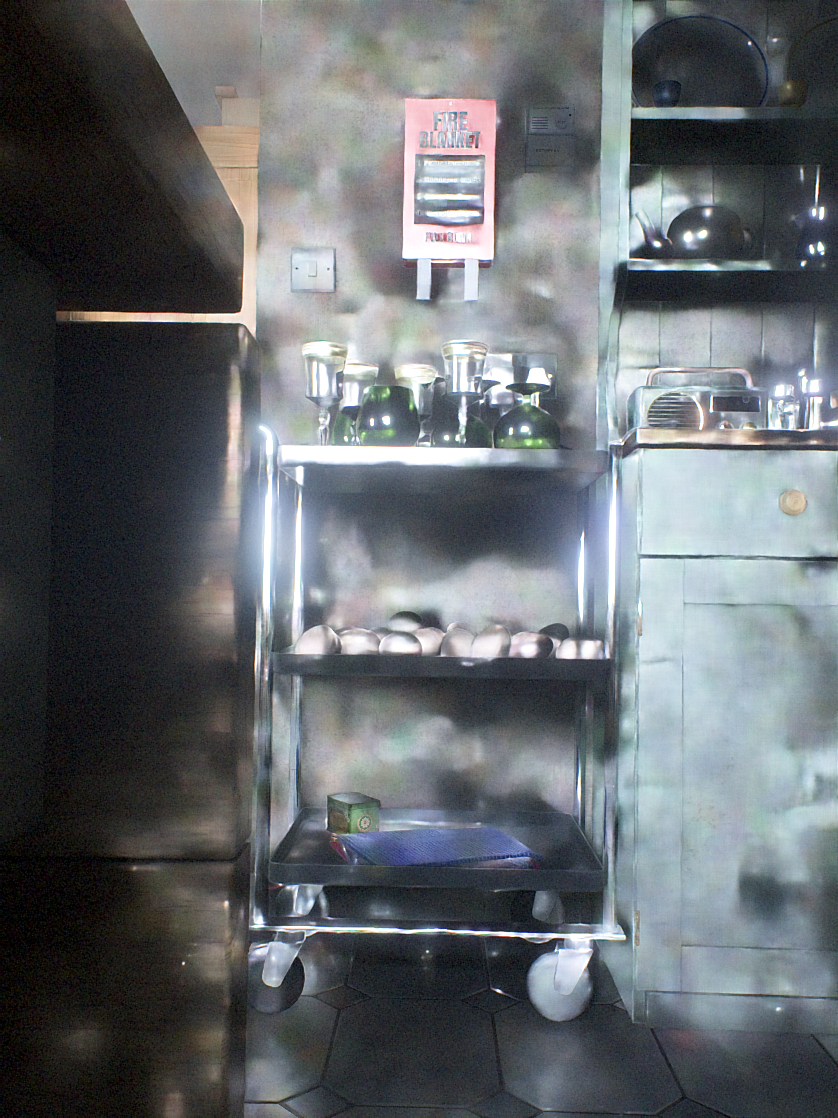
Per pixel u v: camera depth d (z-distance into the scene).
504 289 1.875
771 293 1.790
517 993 1.546
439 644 1.586
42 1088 0.303
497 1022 1.442
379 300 1.880
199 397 0.308
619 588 1.461
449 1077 1.278
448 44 1.890
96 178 0.206
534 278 1.875
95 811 0.305
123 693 0.306
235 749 0.305
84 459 0.308
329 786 1.859
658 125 1.701
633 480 1.499
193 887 0.304
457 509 1.867
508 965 1.660
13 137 0.188
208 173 0.258
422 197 1.837
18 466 0.241
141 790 0.305
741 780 1.442
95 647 0.306
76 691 0.306
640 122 1.691
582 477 1.522
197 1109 0.302
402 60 1.891
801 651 1.445
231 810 0.304
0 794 0.234
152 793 0.305
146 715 0.305
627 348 1.849
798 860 1.438
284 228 1.888
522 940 1.780
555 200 1.878
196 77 3.359
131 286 0.279
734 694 1.446
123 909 0.304
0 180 0.208
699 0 1.860
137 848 0.304
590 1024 1.442
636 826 1.442
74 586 0.307
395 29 1.893
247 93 3.458
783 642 1.446
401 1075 1.281
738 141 1.757
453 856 1.520
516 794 1.850
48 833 0.305
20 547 0.243
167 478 0.307
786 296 1.807
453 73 1.888
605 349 1.778
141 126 0.201
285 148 1.892
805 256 1.740
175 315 2.884
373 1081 1.265
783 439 1.426
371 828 1.710
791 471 1.445
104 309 0.302
